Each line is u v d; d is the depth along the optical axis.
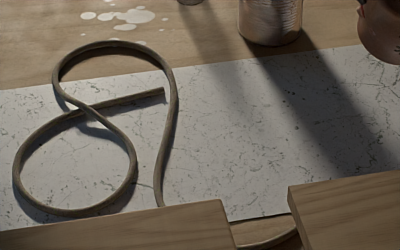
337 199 0.838
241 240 0.894
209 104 1.035
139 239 0.804
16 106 1.032
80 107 1.014
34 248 0.796
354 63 1.088
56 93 1.048
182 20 1.150
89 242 0.801
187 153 0.979
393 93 1.050
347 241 0.803
